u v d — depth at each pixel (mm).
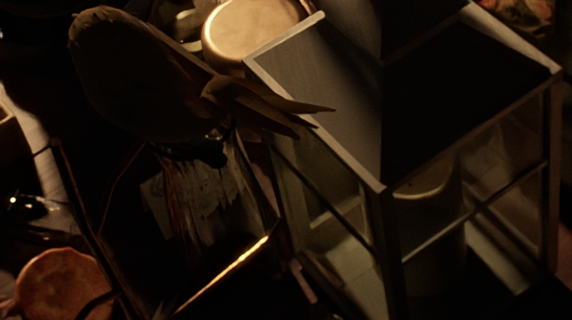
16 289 928
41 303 926
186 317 940
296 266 956
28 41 1133
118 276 641
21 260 1007
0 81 1167
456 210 849
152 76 578
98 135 1094
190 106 568
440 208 829
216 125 582
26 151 1091
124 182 1049
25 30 1142
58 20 1148
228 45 1016
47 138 1102
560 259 922
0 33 1148
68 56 1140
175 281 965
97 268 958
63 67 1149
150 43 586
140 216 1019
